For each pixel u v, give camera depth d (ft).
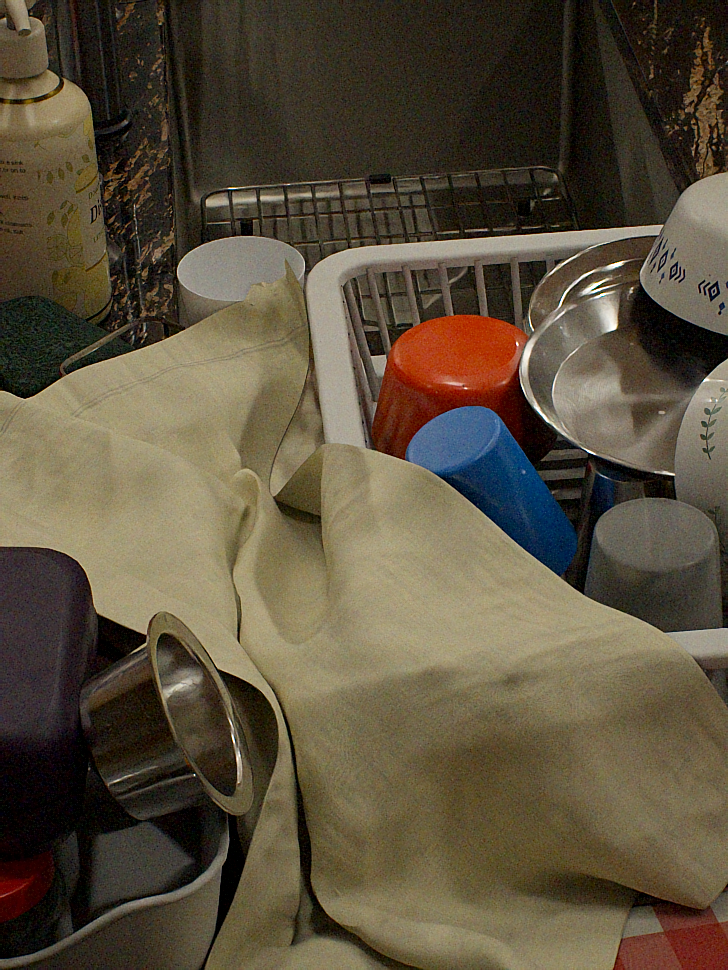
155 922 3.301
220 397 4.450
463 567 3.768
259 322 4.621
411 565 3.772
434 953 3.501
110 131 5.986
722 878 3.646
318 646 3.670
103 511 4.117
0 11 4.811
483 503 3.856
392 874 3.655
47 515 4.183
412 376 4.193
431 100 7.323
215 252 4.817
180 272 4.733
